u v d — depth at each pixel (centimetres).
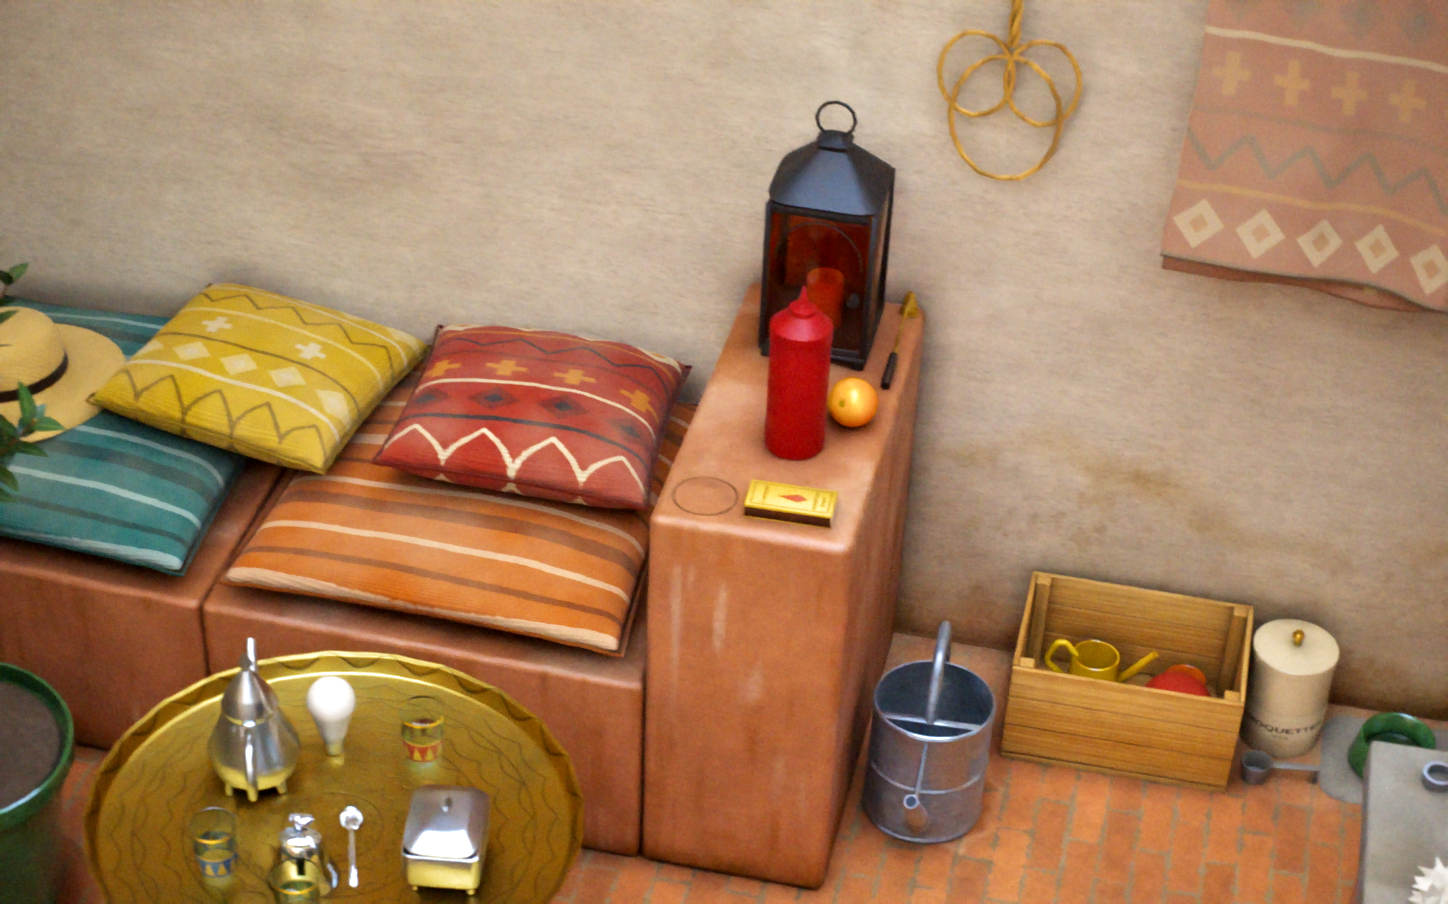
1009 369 372.0
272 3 366.1
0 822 318.8
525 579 345.5
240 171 383.4
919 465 384.8
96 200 392.5
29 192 394.6
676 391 387.4
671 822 353.4
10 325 369.6
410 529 351.4
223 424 358.7
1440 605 377.0
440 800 294.2
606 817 355.7
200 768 311.6
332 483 359.2
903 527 387.6
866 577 344.2
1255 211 329.9
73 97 382.8
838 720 338.4
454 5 359.8
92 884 349.8
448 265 384.3
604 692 343.0
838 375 353.0
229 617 351.4
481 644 346.9
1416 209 323.9
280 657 326.0
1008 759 379.3
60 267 401.3
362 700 323.6
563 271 380.2
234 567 349.4
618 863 358.5
